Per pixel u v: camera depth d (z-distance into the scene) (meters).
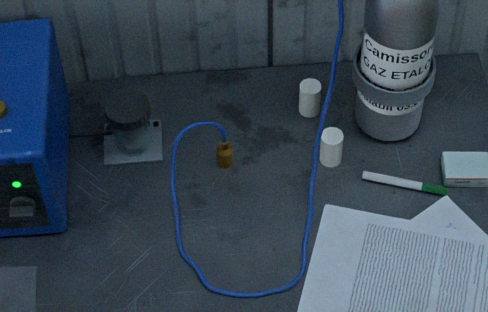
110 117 1.501
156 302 1.414
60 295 1.421
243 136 1.592
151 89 1.653
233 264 1.450
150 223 1.494
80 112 1.625
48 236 1.482
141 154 1.567
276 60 1.703
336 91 1.646
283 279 1.434
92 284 1.432
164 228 1.489
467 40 1.704
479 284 1.423
